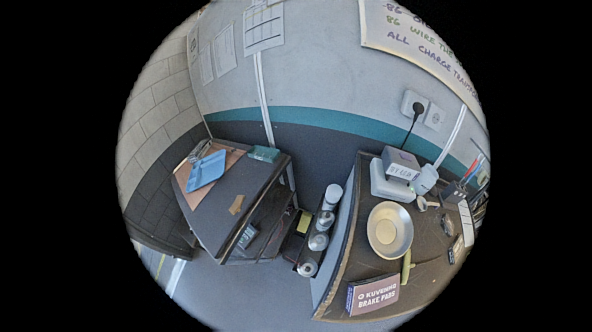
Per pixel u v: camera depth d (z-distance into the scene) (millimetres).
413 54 81
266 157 505
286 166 522
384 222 197
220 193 358
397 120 267
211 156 520
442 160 219
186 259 428
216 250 200
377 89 237
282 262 739
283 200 687
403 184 223
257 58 279
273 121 487
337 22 117
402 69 147
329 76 272
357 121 343
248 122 550
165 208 411
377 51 148
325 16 107
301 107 391
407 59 107
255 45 229
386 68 175
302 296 482
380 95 245
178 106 426
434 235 115
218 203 325
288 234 950
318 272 275
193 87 469
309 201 913
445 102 103
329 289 105
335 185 429
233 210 305
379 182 237
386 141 338
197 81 419
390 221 195
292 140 526
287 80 327
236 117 556
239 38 199
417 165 189
